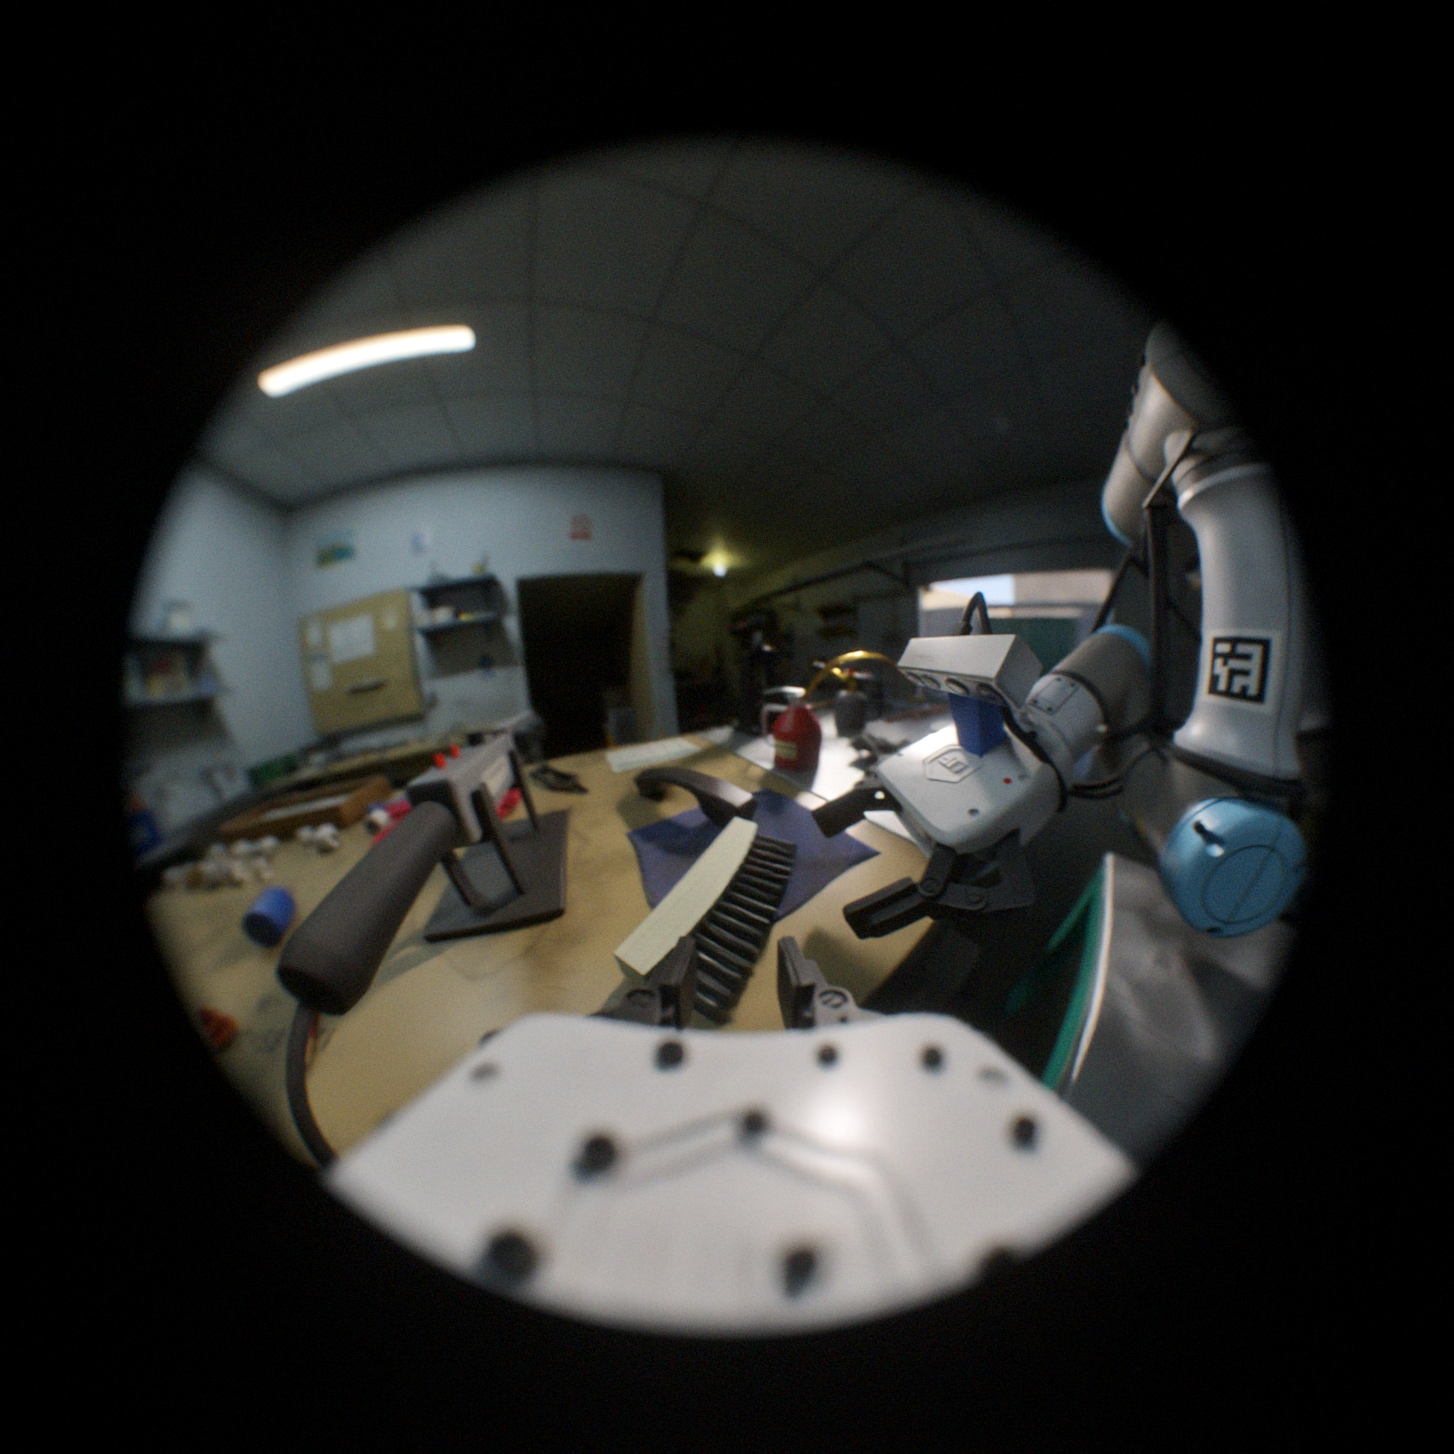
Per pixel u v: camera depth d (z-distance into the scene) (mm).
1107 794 88
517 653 1663
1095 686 88
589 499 1618
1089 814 1026
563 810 342
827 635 4201
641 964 119
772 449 1598
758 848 242
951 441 1115
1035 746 92
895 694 3125
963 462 1290
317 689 804
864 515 2578
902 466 1579
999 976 497
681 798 389
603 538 1764
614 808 364
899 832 262
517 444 1084
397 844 80
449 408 567
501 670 1627
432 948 117
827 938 157
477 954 127
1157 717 57
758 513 2708
